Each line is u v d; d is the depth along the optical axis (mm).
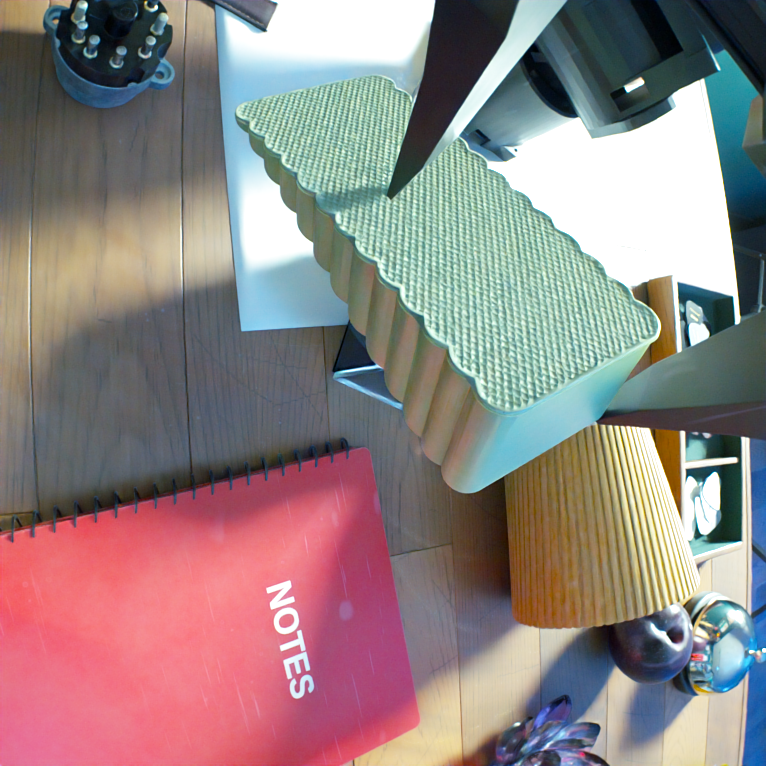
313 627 289
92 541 239
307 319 310
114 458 257
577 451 311
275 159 162
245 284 293
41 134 245
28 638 222
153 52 237
